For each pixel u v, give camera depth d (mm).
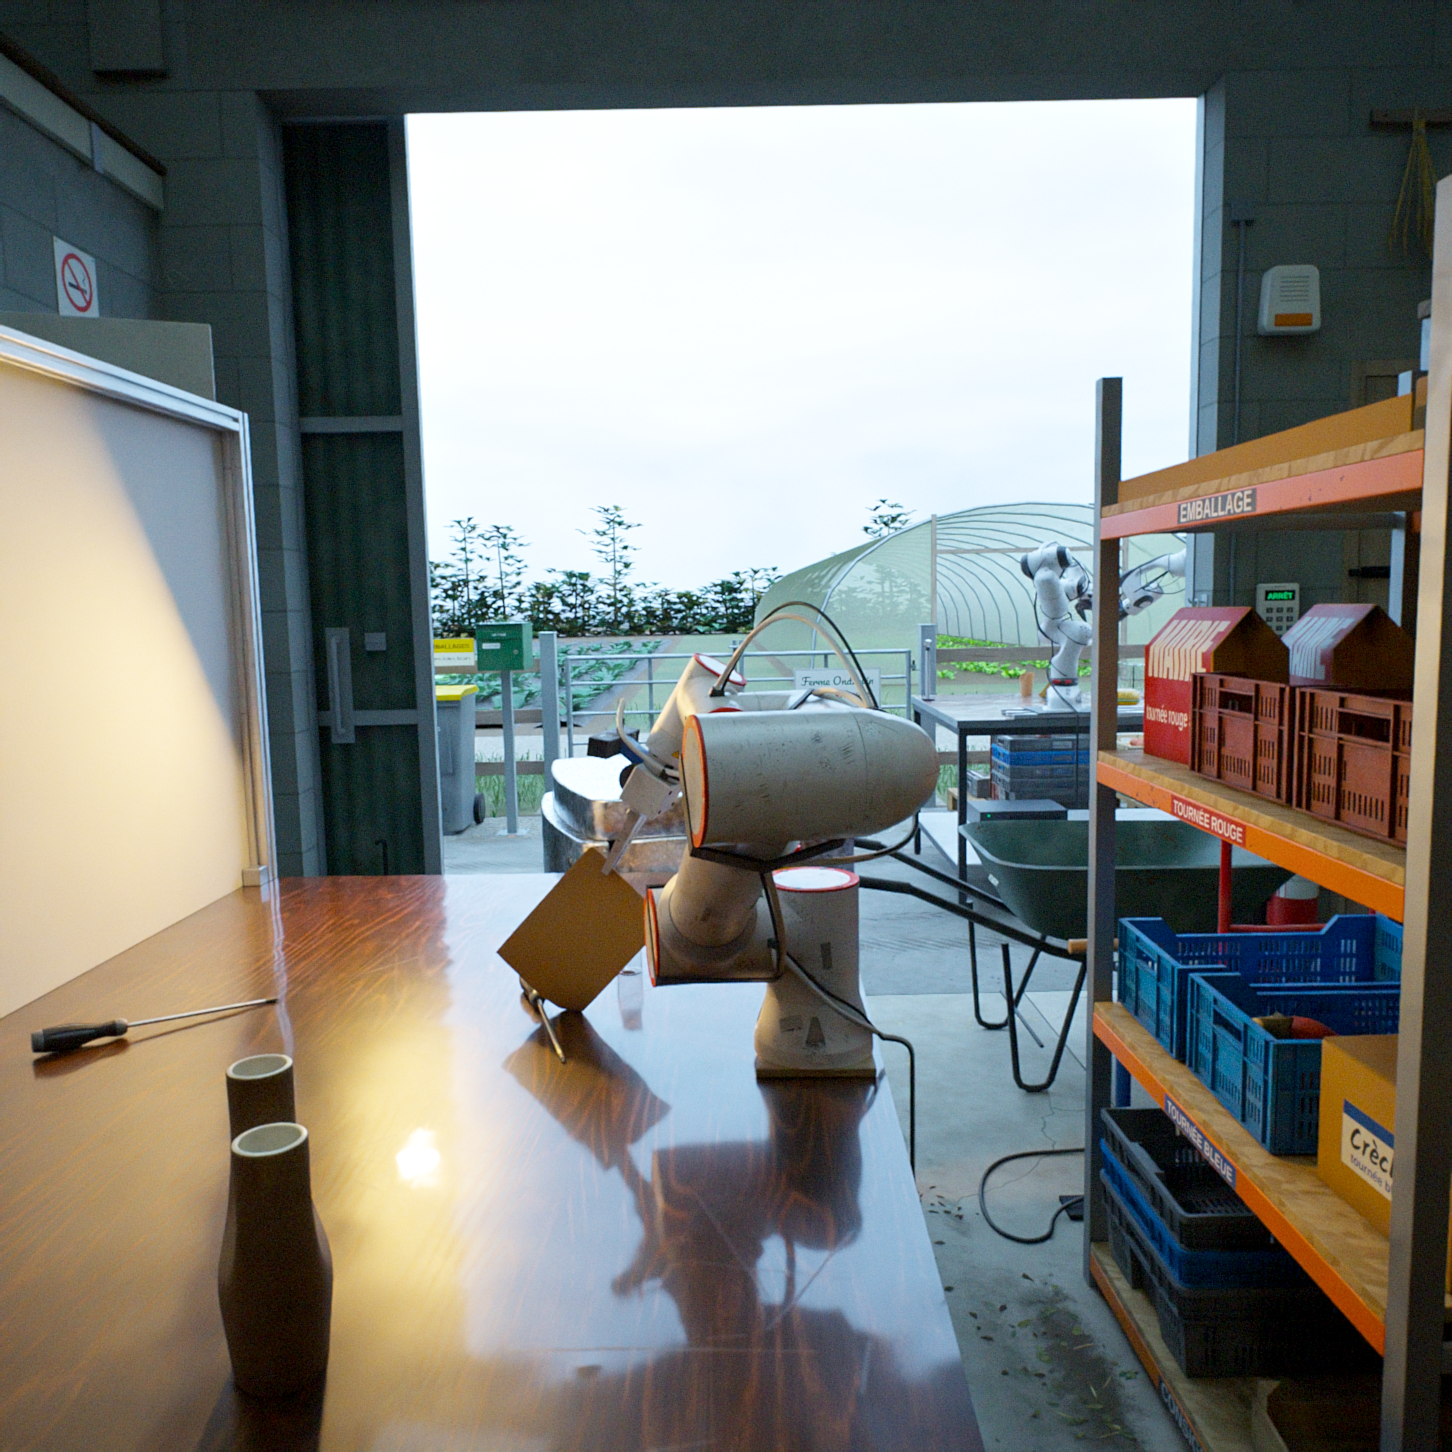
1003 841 3685
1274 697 1589
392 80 3506
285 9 3482
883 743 974
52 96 2945
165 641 2062
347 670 3936
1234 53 3513
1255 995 1879
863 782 963
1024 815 5661
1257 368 3618
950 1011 3867
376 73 3504
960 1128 3014
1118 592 2156
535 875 2388
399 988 1695
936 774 1019
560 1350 863
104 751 1866
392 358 3869
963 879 4987
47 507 1728
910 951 4533
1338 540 3679
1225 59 3515
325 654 3971
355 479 3911
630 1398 809
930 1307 905
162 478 2062
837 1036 1347
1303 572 3690
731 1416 789
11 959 1627
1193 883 3109
